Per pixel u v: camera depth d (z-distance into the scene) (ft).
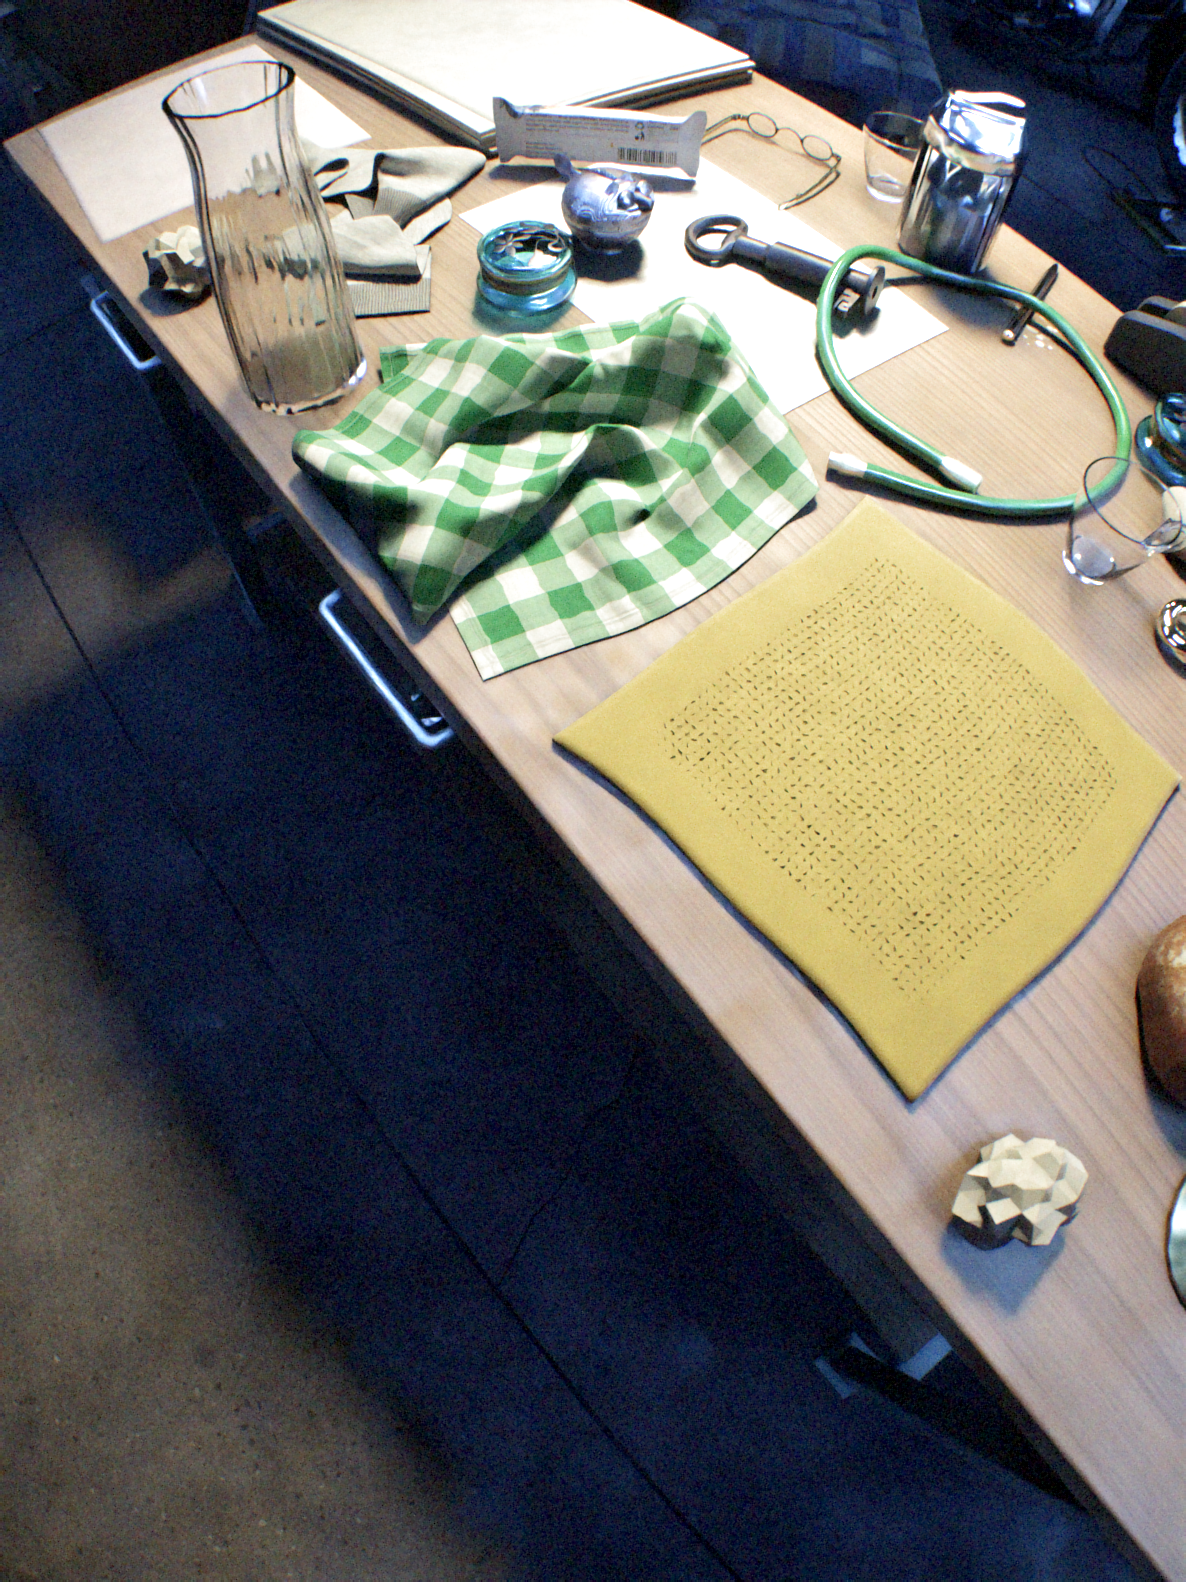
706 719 1.508
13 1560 3.162
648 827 1.452
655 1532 3.359
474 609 1.591
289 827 4.529
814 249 1.996
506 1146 3.991
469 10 2.402
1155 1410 1.103
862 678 1.540
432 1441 3.511
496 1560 3.306
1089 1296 1.181
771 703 1.520
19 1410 3.456
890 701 1.525
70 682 4.830
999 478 1.735
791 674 1.541
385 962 4.289
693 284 1.927
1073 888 1.401
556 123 1.968
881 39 5.278
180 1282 3.733
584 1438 3.524
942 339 1.890
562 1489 3.437
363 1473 3.446
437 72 2.208
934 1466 3.433
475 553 1.568
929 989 1.344
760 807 1.452
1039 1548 3.233
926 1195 1.247
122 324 3.022
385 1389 3.592
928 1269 1.207
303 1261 3.789
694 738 1.491
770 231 2.018
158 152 2.204
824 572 1.614
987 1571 3.209
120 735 4.711
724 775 1.472
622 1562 3.305
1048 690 1.534
